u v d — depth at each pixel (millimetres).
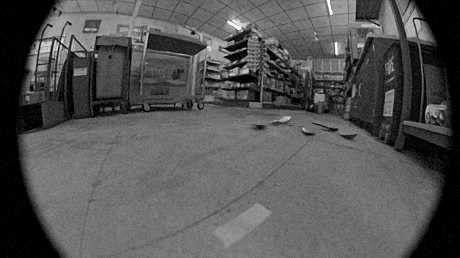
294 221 96
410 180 80
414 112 183
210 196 136
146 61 1241
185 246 67
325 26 2513
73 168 98
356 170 174
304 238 74
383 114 391
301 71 4541
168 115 846
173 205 111
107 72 659
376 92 451
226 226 94
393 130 282
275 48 2881
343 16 1749
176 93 1665
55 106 276
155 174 161
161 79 1457
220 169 202
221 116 909
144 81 1296
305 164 222
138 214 85
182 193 134
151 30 810
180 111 1176
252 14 2796
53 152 97
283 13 2513
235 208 119
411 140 201
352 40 736
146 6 1895
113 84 731
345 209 94
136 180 136
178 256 57
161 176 160
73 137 210
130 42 711
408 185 74
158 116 778
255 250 69
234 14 2854
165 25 2893
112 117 665
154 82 1397
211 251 67
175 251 60
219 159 238
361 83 822
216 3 2329
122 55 718
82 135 245
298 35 3547
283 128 585
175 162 208
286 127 616
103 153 181
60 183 56
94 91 693
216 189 150
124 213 79
